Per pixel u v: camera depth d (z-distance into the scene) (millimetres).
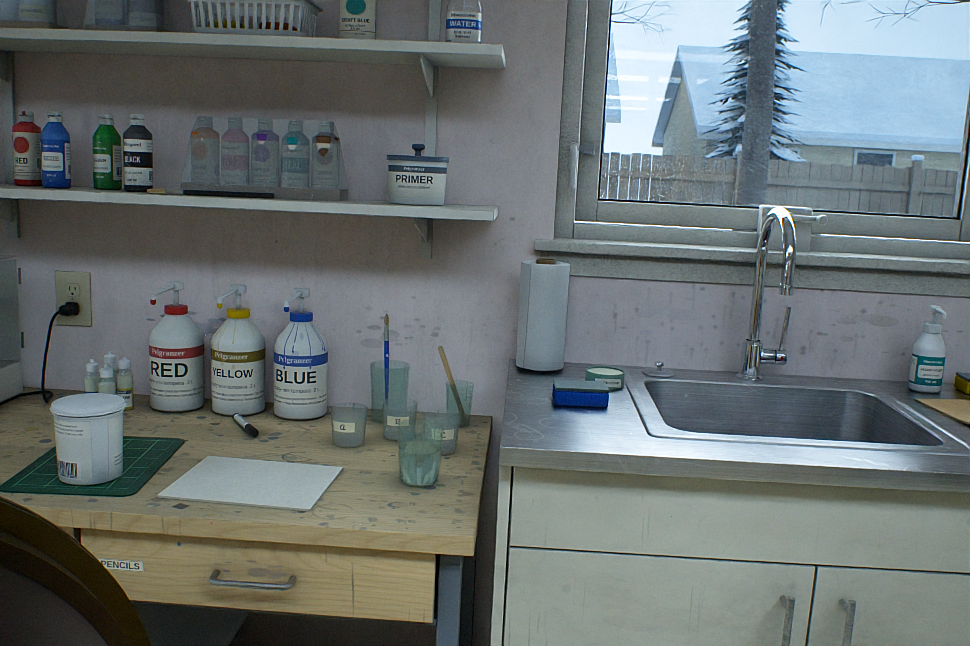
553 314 1771
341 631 2058
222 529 1318
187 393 1844
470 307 1908
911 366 1792
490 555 2006
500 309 1906
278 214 1895
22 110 1884
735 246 1925
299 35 1652
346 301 1920
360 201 1763
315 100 1849
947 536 1340
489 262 1889
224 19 1829
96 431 1396
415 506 1404
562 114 1896
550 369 1791
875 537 1346
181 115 1869
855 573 1358
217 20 1668
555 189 1855
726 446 1362
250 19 1827
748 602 1375
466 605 1971
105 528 1328
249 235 1906
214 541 1344
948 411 1623
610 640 1398
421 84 1832
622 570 1376
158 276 1933
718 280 1864
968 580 1350
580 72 1878
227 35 1606
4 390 1828
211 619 1879
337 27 1820
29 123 1778
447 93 1832
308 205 1652
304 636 2066
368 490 1463
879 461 1321
